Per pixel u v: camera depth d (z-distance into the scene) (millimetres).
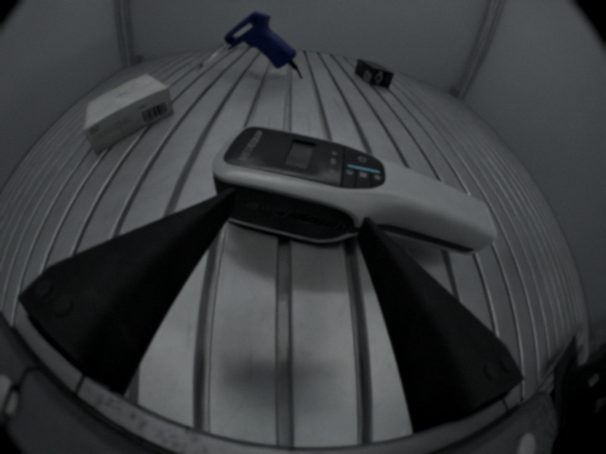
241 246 153
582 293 154
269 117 262
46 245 116
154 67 450
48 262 108
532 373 90
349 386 105
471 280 157
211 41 549
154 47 508
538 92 269
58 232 131
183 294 126
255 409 92
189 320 117
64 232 129
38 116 204
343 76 437
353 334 126
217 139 223
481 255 175
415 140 293
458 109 528
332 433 86
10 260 85
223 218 89
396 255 68
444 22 416
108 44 359
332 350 119
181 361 101
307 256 155
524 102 348
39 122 216
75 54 237
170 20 432
